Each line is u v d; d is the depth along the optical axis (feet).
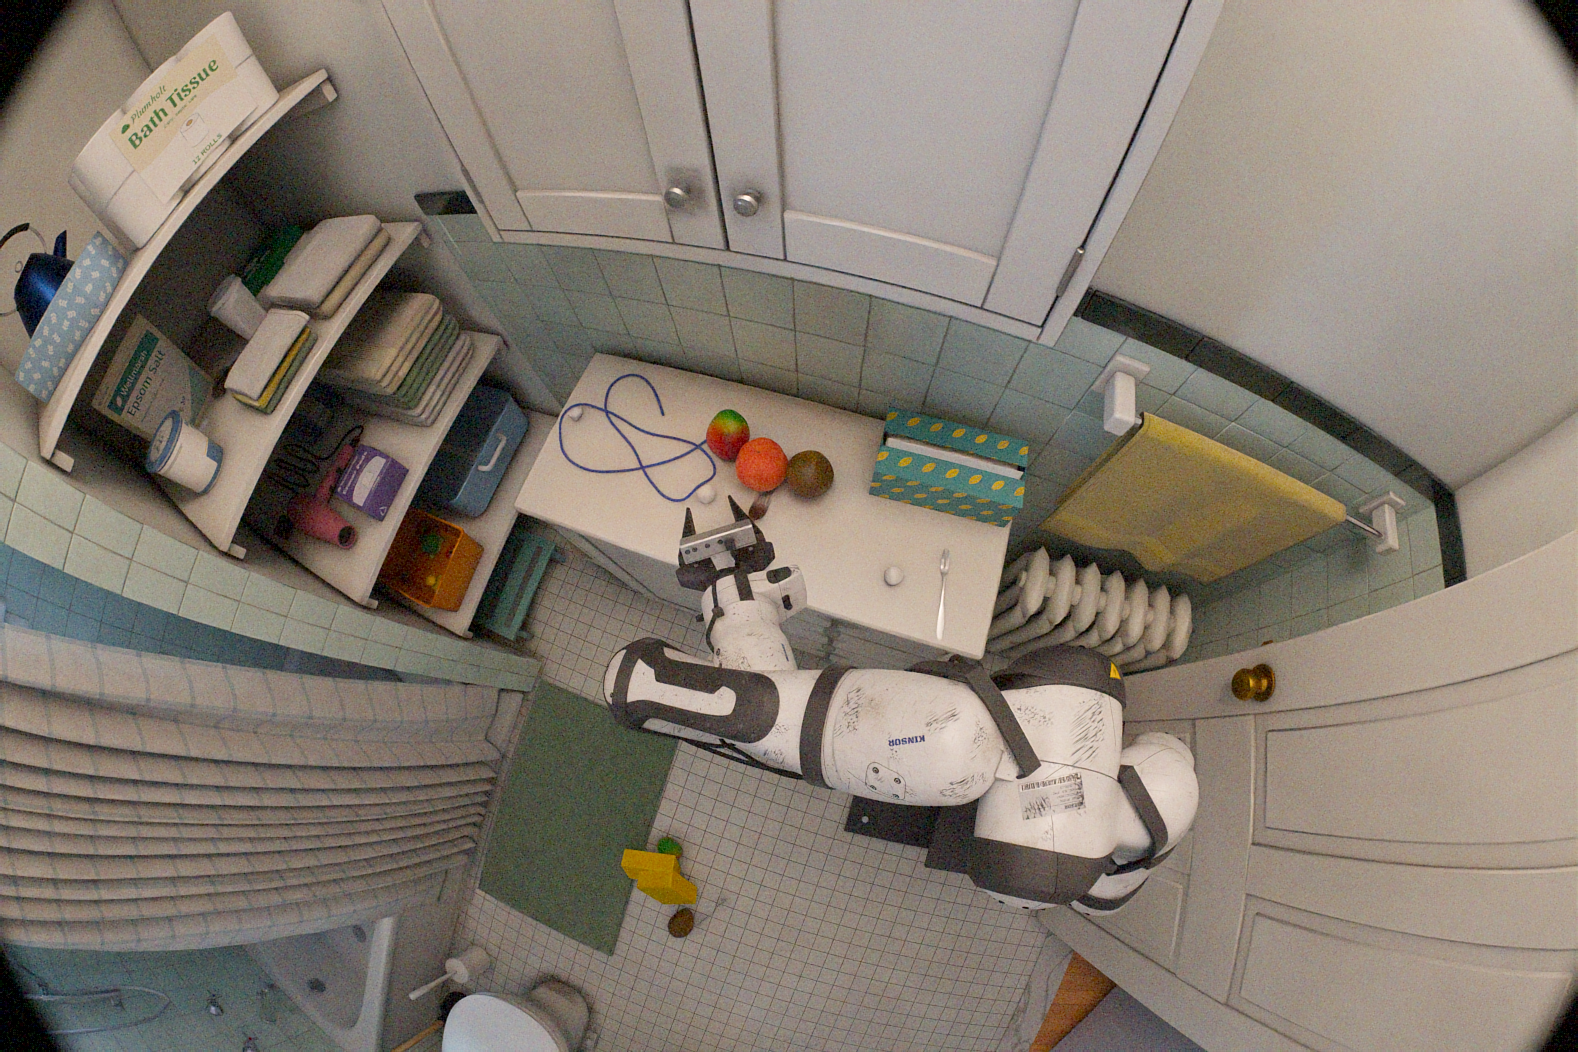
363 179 2.053
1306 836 1.528
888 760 1.160
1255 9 0.565
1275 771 1.860
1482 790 0.644
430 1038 3.471
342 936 3.769
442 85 0.982
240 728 1.854
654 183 1.304
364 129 1.682
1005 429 2.750
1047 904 0.993
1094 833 1.022
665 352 3.117
